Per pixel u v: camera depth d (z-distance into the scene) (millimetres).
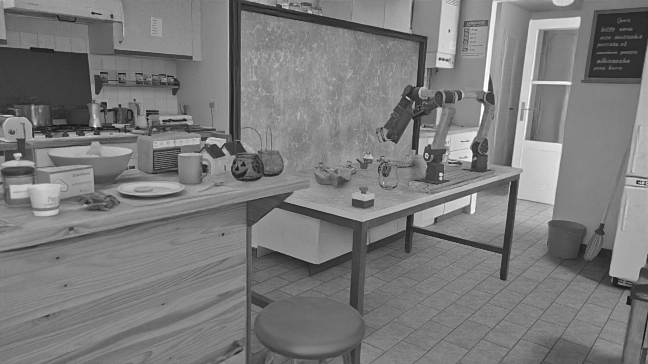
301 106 2707
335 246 3328
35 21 3075
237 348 1963
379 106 3276
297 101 2677
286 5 3203
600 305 3008
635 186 3121
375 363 2276
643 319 1916
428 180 2384
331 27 2789
